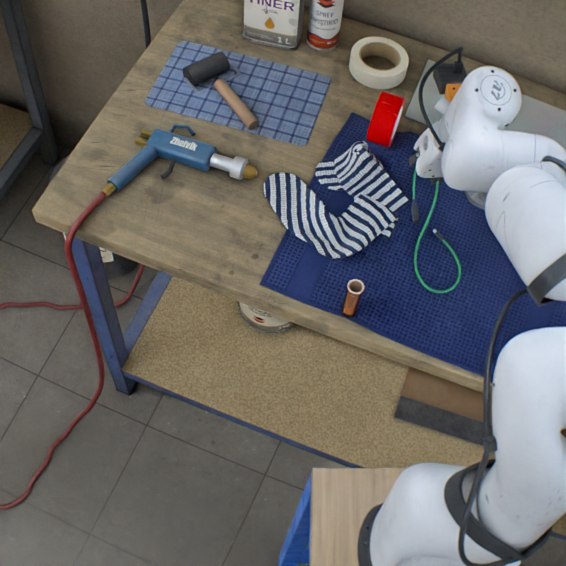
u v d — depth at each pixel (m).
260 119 1.434
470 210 1.322
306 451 1.962
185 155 1.352
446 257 1.271
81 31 2.000
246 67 1.507
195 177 1.364
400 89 1.479
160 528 1.850
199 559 1.806
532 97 1.476
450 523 0.664
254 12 1.481
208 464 1.944
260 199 1.338
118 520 1.860
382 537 0.725
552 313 1.211
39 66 2.203
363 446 1.786
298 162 1.381
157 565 1.797
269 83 1.483
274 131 1.418
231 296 1.266
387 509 0.722
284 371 1.894
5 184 2.213
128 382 1.995
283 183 1.349
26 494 1.881
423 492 0.679
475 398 1.840
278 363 1.906
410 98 1.467
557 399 0.558
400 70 1.458
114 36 1.964
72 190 1.350
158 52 1.533
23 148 2.277
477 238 1.291
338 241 1.282
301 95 1.467
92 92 2.201
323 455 1.801
